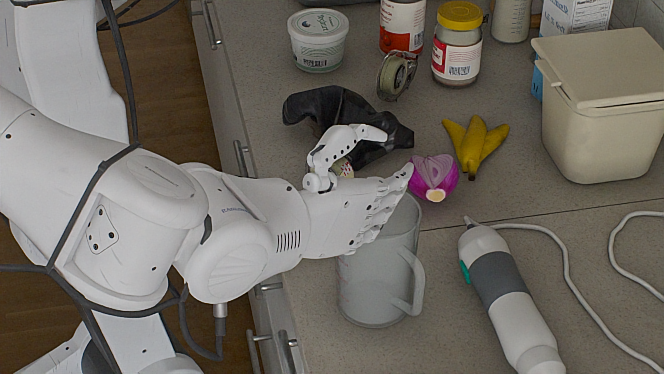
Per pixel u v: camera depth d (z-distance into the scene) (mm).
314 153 874
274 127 1490
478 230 1228
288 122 1468
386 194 933
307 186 869
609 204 1351
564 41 1385
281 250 806
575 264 1257
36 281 2537
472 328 1170
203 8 1930
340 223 892
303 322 1177
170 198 718
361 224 921
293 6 1785
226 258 763
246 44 1680
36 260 1282
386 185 917
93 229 731
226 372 2303
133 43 3468
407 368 1122
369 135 909
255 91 1567
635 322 1179
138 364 1538
